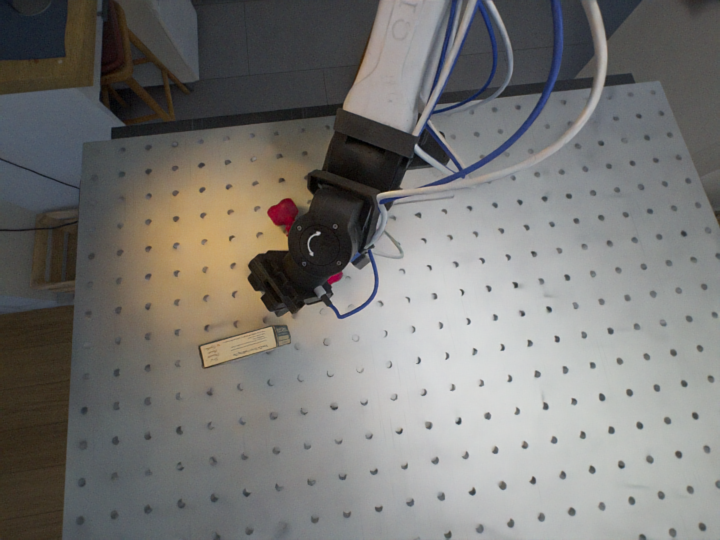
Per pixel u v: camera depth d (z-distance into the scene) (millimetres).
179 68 1370
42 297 1164
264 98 1508
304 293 330
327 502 453
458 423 485
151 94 1497
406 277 528
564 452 475
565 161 583
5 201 1077
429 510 454
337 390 486
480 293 525
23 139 813
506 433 479
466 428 479
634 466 473
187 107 1486
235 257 528
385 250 537
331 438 471
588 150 590
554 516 456
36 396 1197
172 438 466
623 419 487
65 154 891
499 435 478
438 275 530
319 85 1531
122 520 442
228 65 1543
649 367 505
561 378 498
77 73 655
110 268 519
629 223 559
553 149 177
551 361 504
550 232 552
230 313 508
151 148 568
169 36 1229
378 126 254
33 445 1160
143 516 443
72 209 1200
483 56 1593
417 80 236
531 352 506
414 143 253
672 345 514
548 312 528
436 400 487
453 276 530
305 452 466
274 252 344
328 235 239
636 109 612
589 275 536
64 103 722
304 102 1508
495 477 465
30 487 1131
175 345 495
